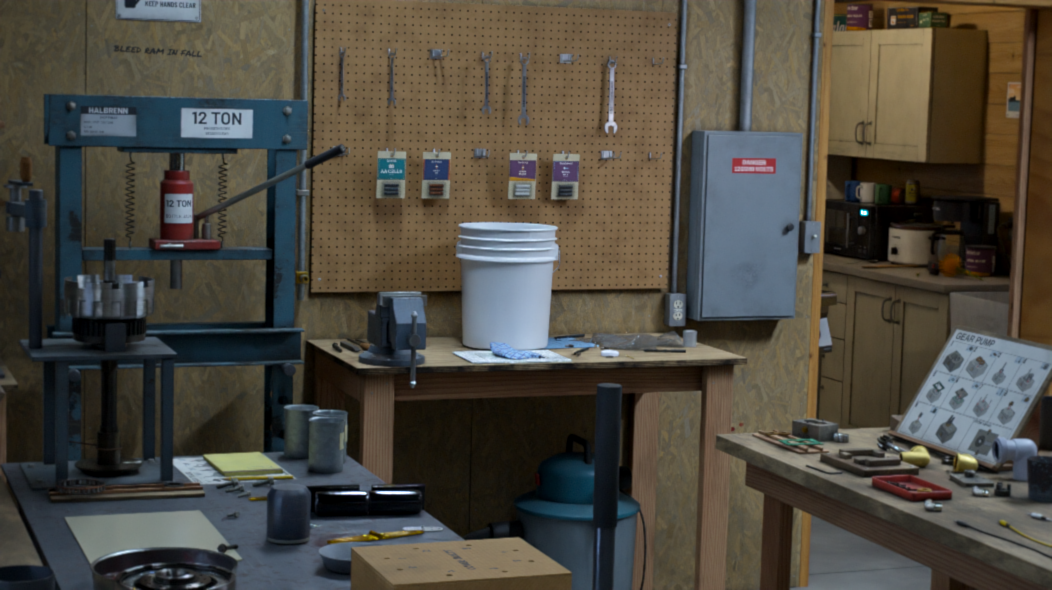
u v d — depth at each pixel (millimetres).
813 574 6804
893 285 8557
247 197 5366
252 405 5873
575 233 6160
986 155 8901
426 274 6000
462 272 5818
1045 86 6898
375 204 5917
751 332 6447
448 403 6096
